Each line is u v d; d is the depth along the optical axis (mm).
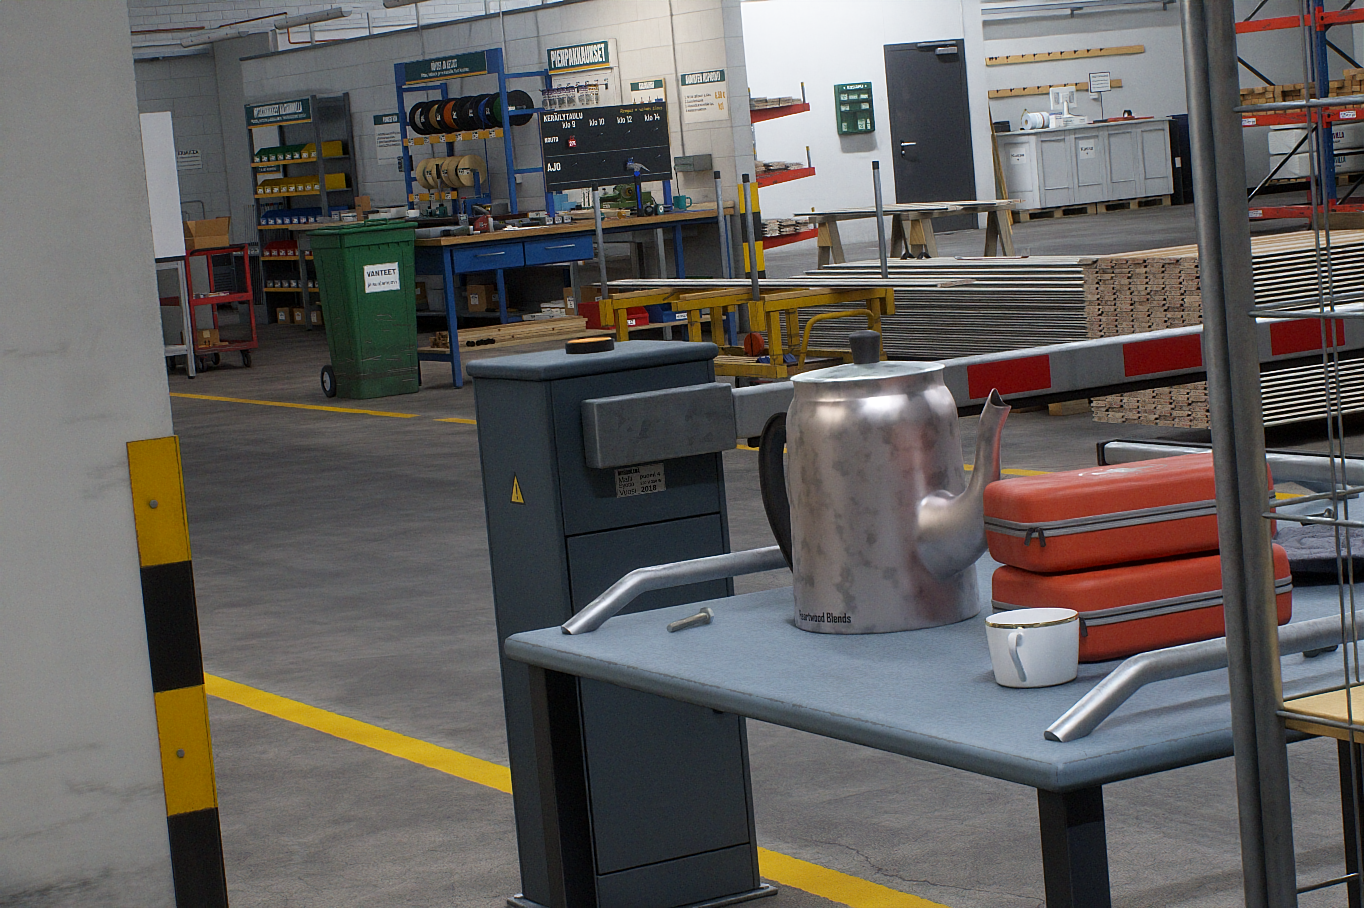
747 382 14704
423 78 24329
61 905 4888
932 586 3207
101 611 4896
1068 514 2935
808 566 3242
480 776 7116
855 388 3198
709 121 21359
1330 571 3257
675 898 5705
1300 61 39434
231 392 20043
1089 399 14366
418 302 25145
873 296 14700
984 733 2650
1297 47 39400
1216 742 2589
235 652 9264
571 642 3324
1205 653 2653
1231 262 2302
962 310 16306
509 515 5720
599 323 19361
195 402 19457
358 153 26742
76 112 4839
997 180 35863
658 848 5681
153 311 4914
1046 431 13326
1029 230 33466
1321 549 3272
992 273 16649
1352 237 12289
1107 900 2567
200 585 10834
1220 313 2329
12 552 4823
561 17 23093
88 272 4860
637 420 5524
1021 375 5920
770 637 3241
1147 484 2950
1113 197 36182
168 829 4963
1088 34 37845
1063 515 2935
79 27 4835
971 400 5870
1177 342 6094
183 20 32345
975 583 3265
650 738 5662
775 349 14468
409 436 15799
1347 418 12571
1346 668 2259
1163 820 6092
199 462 15419
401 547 11379
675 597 5673
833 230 20161
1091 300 12564
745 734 5760
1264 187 29063
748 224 14379
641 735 5653
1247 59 39028
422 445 15252
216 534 12308
